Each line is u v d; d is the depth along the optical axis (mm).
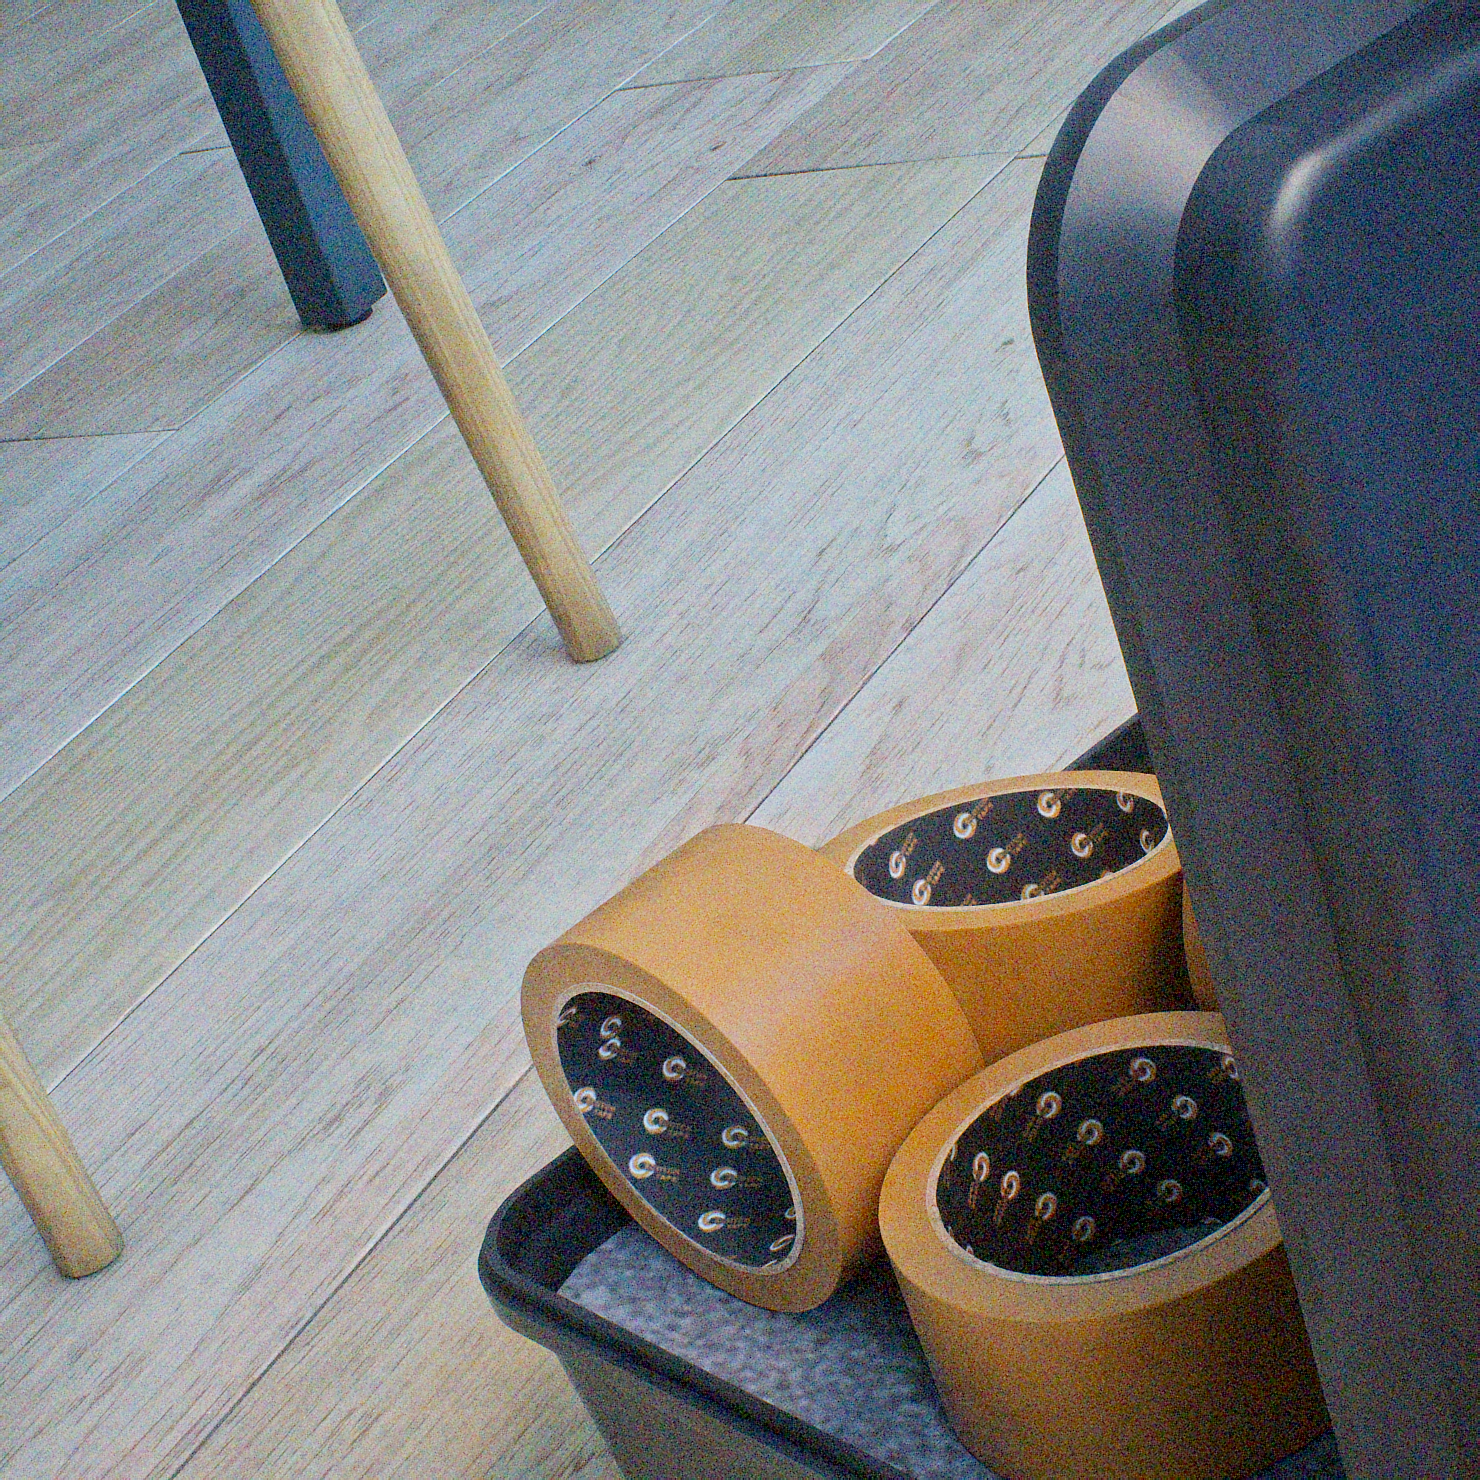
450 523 1545
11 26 3012
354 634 1464
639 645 1360
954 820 785
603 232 1867
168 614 1557
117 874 1323
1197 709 419
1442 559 410
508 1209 750
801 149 1889
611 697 1325
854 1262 688
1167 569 409
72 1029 1217
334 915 1233
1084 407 398
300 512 1621
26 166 2477
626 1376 693
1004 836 788
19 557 1696
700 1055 754
